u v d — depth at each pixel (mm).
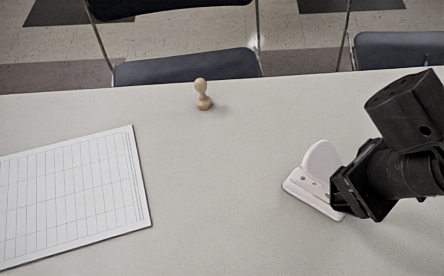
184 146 681
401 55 1279
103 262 557
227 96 753
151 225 591
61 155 666
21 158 663
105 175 641
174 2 1194
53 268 552
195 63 1261
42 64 1946
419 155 402
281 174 644
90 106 740
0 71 1917
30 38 2072
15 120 721
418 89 354
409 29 2087
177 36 2070
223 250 566
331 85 768
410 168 409
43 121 718
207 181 637
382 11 2188
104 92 762
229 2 1211
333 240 573
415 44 1310
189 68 1249
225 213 602
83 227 585
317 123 709
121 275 545
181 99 749
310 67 1914
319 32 2079
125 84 1204
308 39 2045
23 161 659
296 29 2097
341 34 2067
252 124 709
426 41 1317
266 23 2131
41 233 580
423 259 555
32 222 591
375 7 2211
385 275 542
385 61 1260
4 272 549
